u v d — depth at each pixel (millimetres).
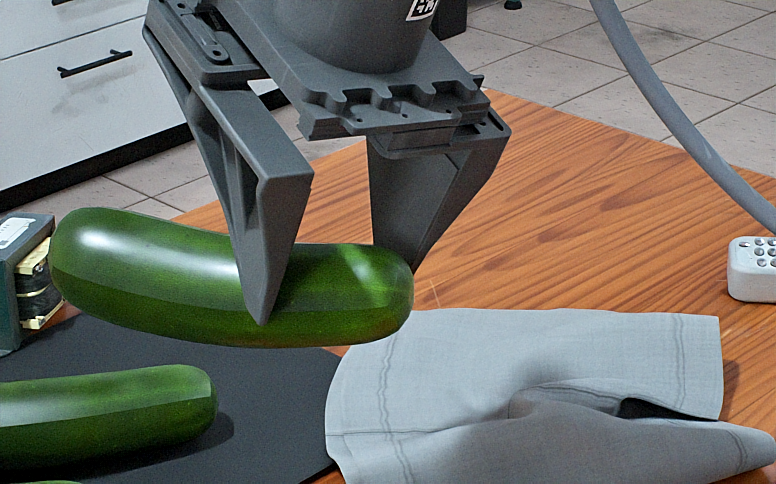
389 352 931
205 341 662
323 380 911
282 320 642
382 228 671
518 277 1023
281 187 582
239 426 872
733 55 4025
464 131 630
